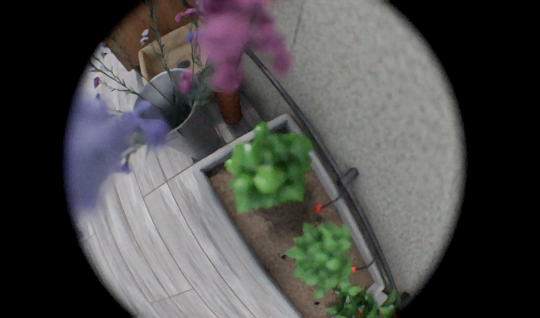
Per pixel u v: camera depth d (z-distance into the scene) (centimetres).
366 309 20.8
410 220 19.2
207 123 44.6
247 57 45.2
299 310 29.5
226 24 6.7
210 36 7.1
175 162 63.6
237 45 7.8
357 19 12.0
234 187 18.1
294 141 19.8
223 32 6.9
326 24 16.1
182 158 64.1
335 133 29.6
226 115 60.2
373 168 24.1
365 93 18.2
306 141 19.7
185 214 59.6
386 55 12.1
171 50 64.3
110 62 75.3
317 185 36.1
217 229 59.3
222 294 53.2
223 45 7.4
